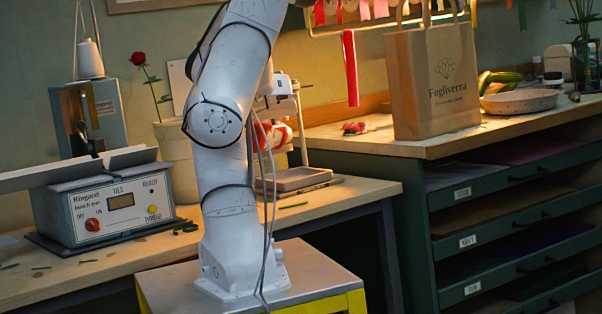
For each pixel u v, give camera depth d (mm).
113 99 2138
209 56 1538
